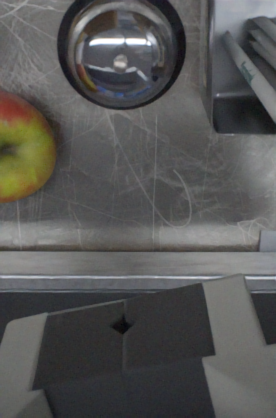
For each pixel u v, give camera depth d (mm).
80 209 501
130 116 472
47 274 477
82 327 77
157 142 480
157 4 436
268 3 439
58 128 476
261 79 319
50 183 492
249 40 449
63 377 70
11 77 461
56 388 69
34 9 443
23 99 437
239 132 398
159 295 80
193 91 465
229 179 491
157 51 414
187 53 454
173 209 501
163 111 471
